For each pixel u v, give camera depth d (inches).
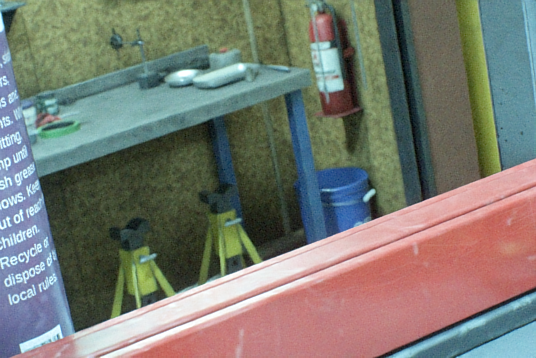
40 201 20.52
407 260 21.07
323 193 212.04
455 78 208.38
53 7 202.88
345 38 214.35
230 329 19.59
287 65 228.90
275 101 228.45
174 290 221.74
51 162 175.52
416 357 21.41
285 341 20.12
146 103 194.82
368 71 212.46
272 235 231.66
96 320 214.07
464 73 209.32
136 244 198.65
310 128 230.32
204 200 207.24
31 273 20.21
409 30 200.53
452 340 21.74
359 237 21.58
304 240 226.16
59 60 204.60
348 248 21.18
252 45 216.42
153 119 184.05
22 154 20.06
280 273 20.65
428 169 206.23
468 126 211.24
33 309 20.28
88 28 206.68
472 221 21.64
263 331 19.89
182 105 189.21
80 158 177.86
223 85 197.16
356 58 213.95
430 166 206.38
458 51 208.02
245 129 225.70
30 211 20.19
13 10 195.04
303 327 20.25
